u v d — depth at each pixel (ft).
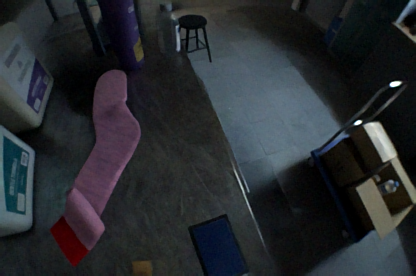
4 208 0.621
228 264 0.817
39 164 1.029
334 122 5.253
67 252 0.762
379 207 2.521
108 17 1.082
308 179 4.212
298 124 5.078
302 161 4.464
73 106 1.310
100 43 1.546
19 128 1.056
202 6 8.906
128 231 0.900
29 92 1.040
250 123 4.963
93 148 1.119
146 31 1.932
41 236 0.796
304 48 7.428
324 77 6.432
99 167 1.050
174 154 1.168
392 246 3.243
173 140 1.219
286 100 5.536
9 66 0.826
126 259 0.819
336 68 6.919
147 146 1.182
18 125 1.030
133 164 1.109
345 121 5.328
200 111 1.359
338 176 3.528
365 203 2.609
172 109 1.352
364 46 5.614
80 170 1.049
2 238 0.724
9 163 0.751
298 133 4.912
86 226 0.807
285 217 3.714
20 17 1.440
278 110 5.288
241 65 6.248
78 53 1.689
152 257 0.842
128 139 1.168
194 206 1.009
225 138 1.445
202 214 0.988
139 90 1.432
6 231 0.647
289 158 4.487
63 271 0.722
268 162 4.396
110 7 1.019
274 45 7.229
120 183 1.038
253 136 4.755
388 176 3.096
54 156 1.075
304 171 4.320
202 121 1.314
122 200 0.986
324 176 3.772
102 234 0.871
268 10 9.426
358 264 3.089
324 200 3.938
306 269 3.109
